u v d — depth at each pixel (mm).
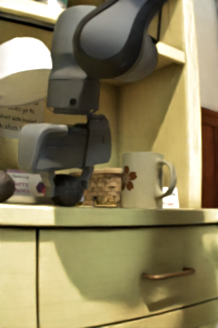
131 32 404
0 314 462
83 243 551
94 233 564
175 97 988
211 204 1520
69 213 526
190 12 991
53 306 512
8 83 688
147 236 626
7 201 624
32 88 755
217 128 1582
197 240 701
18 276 485
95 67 429
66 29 508
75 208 534
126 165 753
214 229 734
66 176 592
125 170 755
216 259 735
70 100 520
